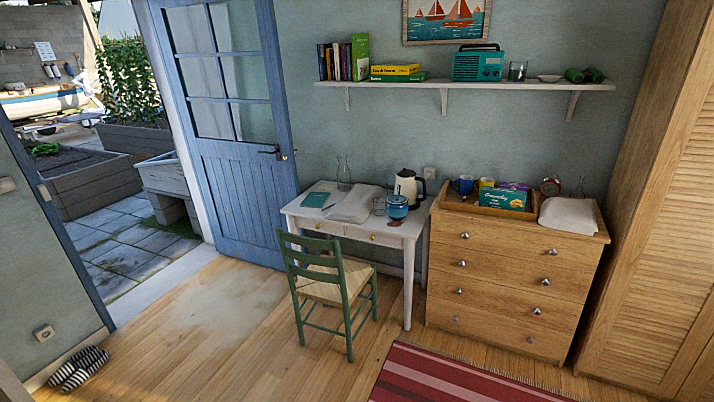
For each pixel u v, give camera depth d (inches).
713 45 41.18
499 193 64.79
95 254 122.32
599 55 60.30
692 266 52.37
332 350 80.03
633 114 60.58
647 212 51.76
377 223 75.19
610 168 67.02
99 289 104.44
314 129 93.39
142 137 220.04
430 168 82.17
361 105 84.25
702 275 52.59
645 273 55.77
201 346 82.93
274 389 71.82
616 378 66.13
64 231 75.18
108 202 159.32
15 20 354.98
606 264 61.83
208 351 81.49
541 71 65.05
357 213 76.60
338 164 94.97
